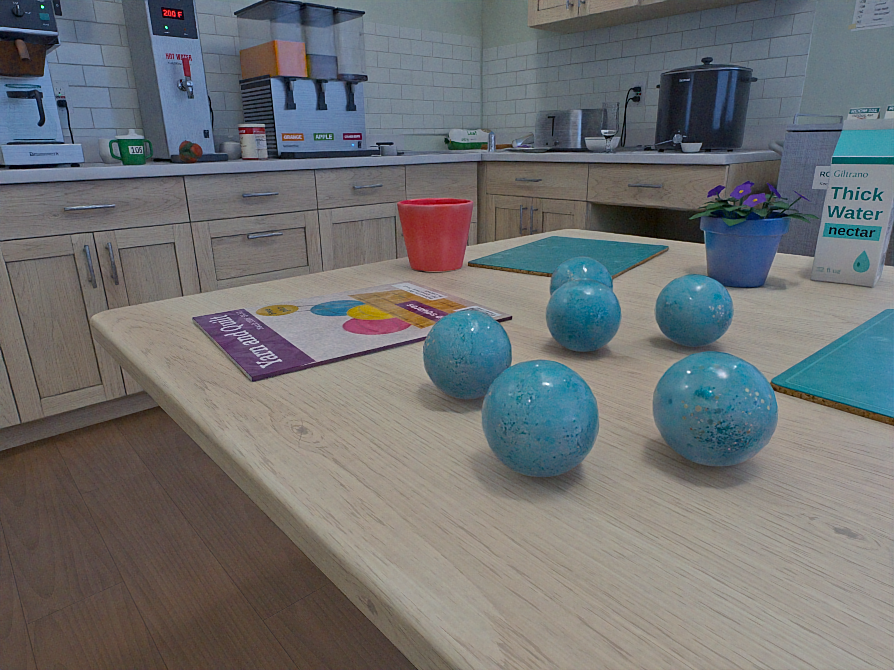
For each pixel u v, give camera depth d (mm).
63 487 1639
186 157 1964
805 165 1825
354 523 284
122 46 2257
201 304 680
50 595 1245
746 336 540
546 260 862
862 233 694
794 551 260
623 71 2825
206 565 1325
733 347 512
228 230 2098
